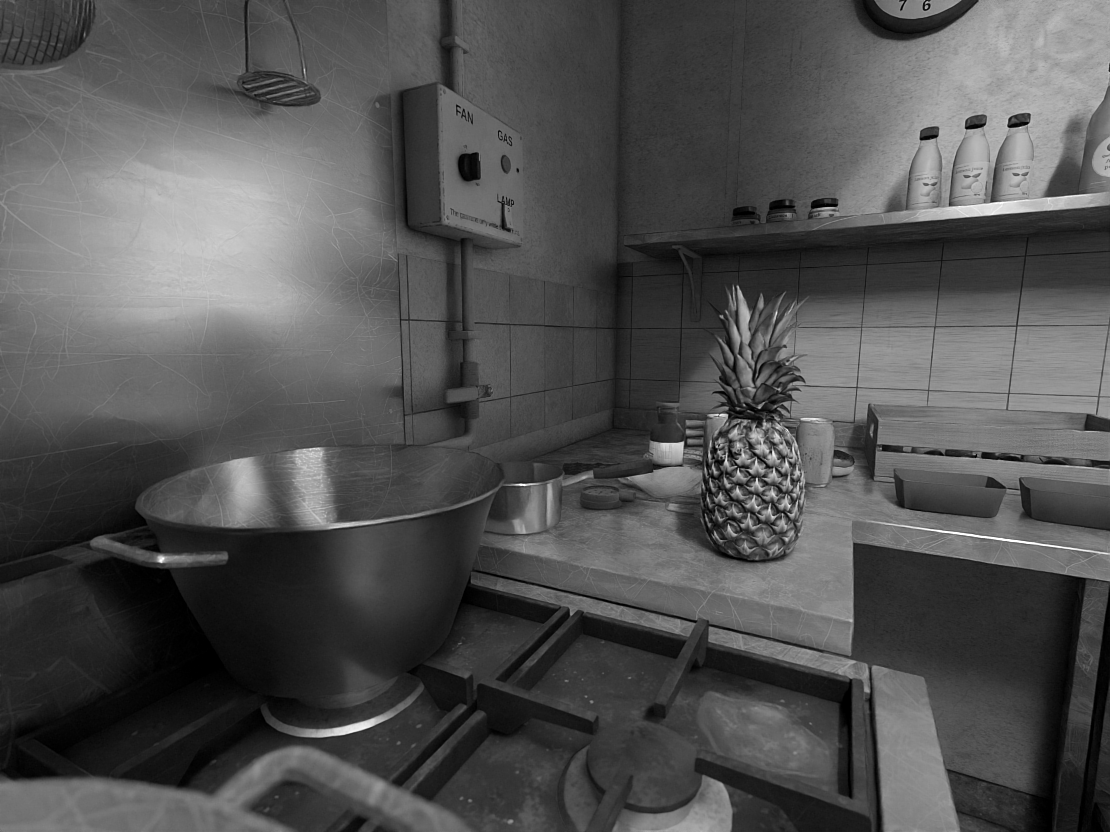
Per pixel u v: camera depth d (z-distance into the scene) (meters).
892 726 0.456
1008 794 1.379
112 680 0.483
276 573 0.373
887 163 1.336
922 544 0.831
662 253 1.500
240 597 0.382
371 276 0.819
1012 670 1.350
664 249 1.432
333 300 0.762
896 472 0.953
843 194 1.383
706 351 1.575
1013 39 1.211
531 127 1.189
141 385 0.564
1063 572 0.762
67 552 0.483
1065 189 1.203
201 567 0.380
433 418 0.964
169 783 0.383
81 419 0.523
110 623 0.478
